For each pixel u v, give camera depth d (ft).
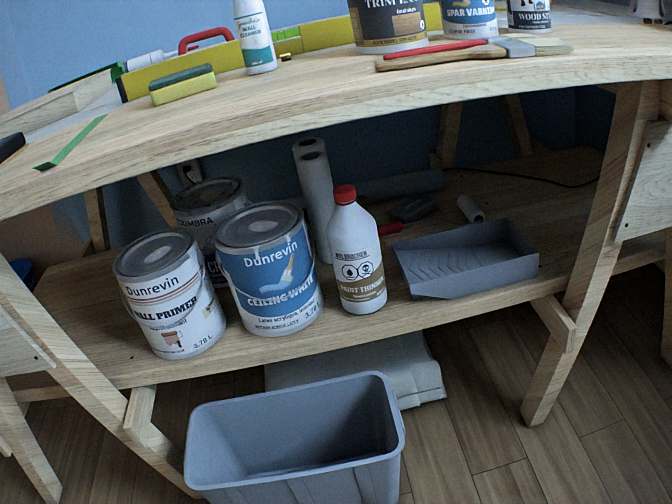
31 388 2.889
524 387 3.496
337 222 2.675
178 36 4.497
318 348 2.889
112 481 3.427
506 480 2.861
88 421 4.060
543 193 3.733
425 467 3.123
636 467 2.582
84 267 4.276
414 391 3.501
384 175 5.565
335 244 2.708
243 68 2.510
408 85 1.579
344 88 1.572
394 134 5.317
